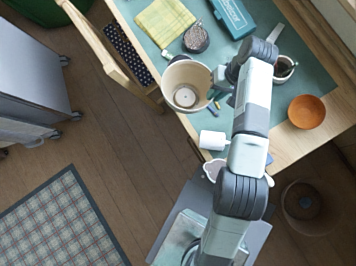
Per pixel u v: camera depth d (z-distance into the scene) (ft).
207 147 3.746
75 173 6.773
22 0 6.056
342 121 3.676
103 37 5.409
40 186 6.874
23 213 6.863
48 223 6.735
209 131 3.785
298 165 6.035
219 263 2.548
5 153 7.123
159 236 4.370
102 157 6.732
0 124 4.917
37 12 6.535
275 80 3.605
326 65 3.785
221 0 3.994
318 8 3.570
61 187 6.787
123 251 6.391
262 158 2.157
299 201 5.801
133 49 5.153
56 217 6.721
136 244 6.376
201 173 6.287
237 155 2.154
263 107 2.289
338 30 3.465
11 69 5.072
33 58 5.828
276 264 5.882
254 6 4.028
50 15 6.704
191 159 6.400
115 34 5.242
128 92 6.815
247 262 4.133
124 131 6.720
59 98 6.328
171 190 6.391
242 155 2.154
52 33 7.320
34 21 7.197
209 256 2.509
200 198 4.339
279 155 3.749
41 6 6.336
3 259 6.809
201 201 4.332
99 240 6.499
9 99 4.915
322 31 3.709
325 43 3.745
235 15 3.937
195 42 3.977
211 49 4.054
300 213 5.807
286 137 3.761
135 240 6.390
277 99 3.833
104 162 6.710
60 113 6.185
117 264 6.373
